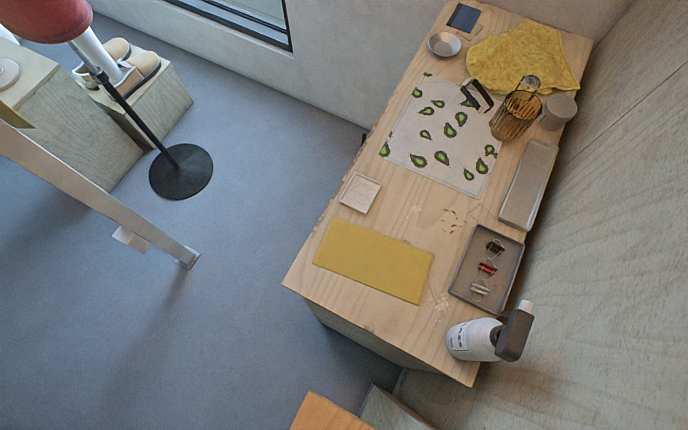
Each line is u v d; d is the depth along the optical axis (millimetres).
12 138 749
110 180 1779
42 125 1368
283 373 1497
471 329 567
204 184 1817
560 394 449
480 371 725
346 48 1516
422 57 958
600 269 493
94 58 1449
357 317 708
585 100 894
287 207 1777
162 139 1924
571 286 544
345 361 1513
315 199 1793
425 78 930
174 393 1471
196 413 1443
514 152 847
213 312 1590
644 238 435
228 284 1636
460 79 929
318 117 1978
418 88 918
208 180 1827
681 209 398
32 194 1812
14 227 1746
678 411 294
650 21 734
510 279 726
